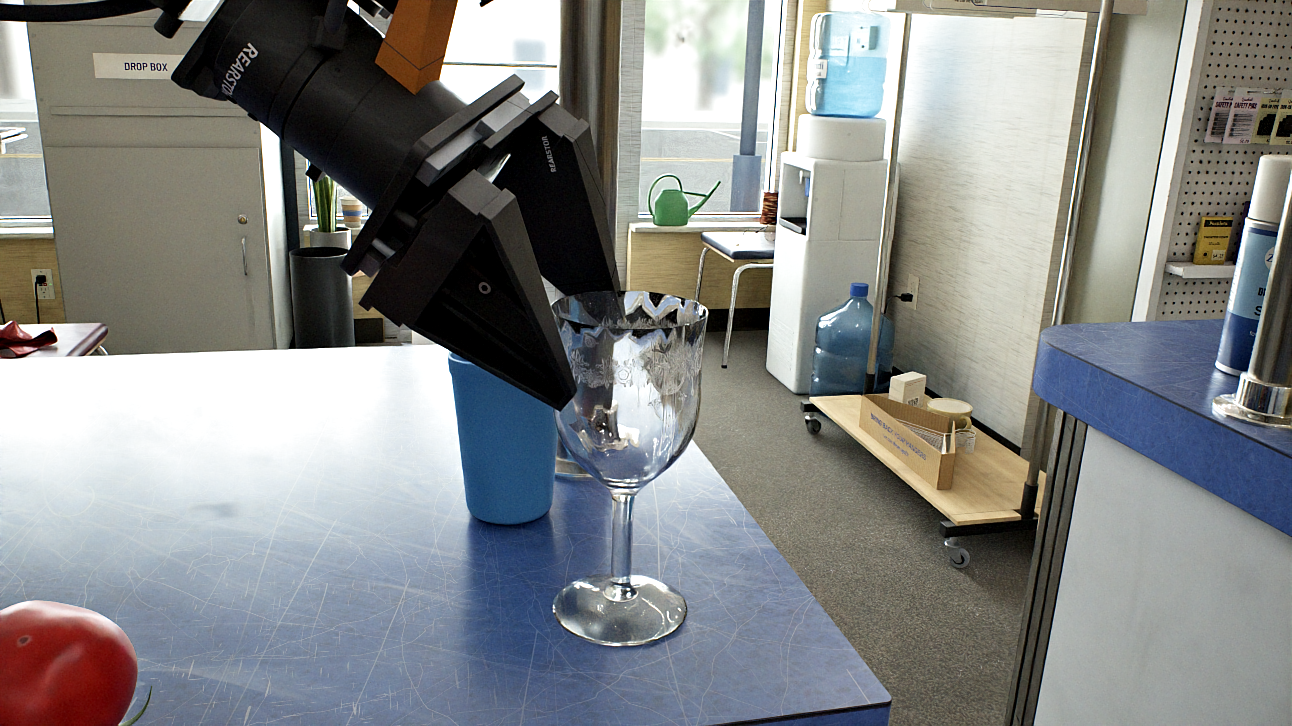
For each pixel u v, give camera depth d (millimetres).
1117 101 2625
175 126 3228
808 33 4191
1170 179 2458
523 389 431
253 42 400
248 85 409
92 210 3227
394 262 401
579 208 468
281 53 401
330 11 382
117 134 3194
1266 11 2403
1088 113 2205
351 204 3931
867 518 2731
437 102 416
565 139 453
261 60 402
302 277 3407
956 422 2946
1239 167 2517
